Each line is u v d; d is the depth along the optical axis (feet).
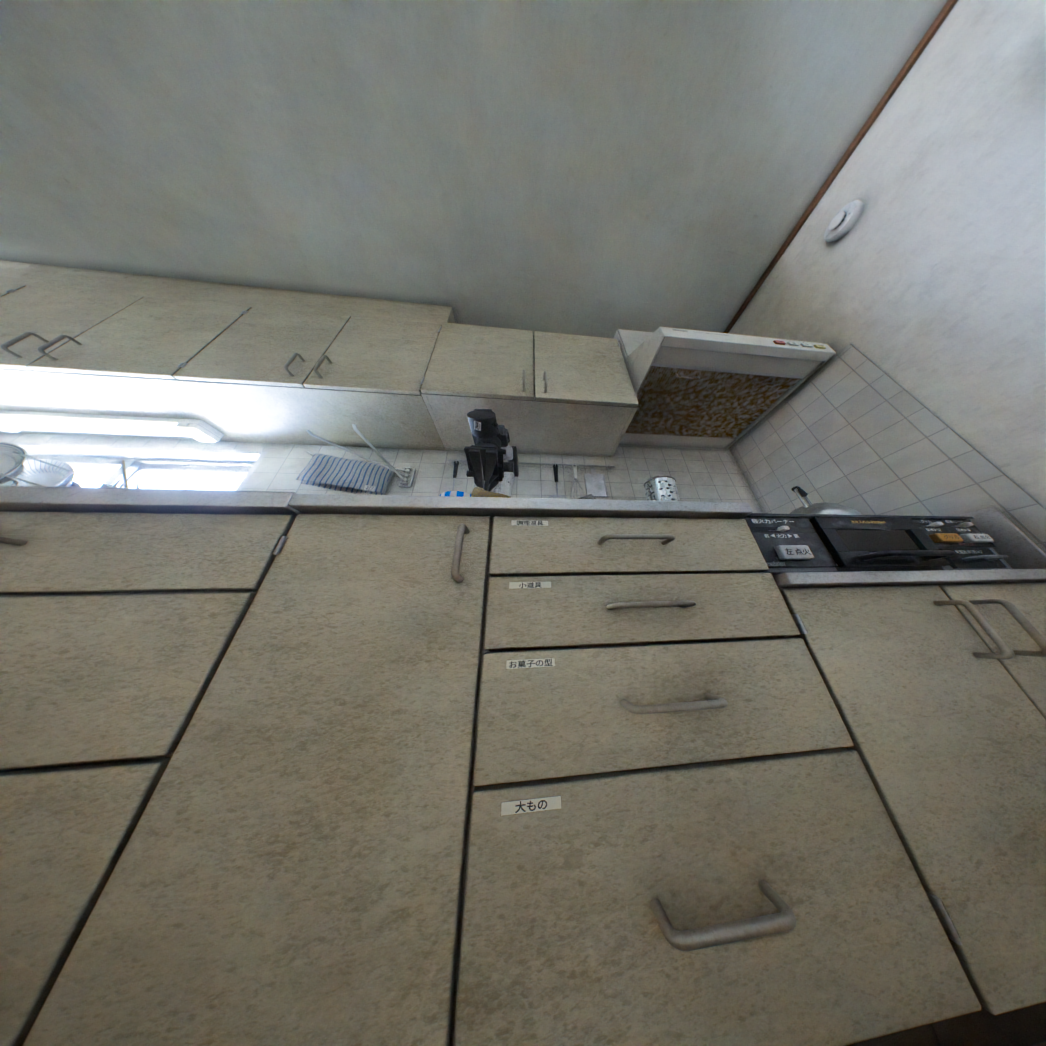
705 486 4.404
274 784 0.929
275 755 0.965
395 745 1.014
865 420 2.974
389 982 0.757
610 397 3.456
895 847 1.020
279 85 2.652
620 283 4.293
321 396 3.165
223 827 0.868
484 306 4.531
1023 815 1.115
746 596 1.487
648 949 0.835
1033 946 0.928
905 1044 0.935
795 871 0.958
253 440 3.830
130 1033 0.681
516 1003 0.762
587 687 1.180
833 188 3.310
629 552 1.549
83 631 1.085
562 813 0.969
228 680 1.059
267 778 0.934
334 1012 0.725
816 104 2.854
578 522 1.616
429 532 1.477
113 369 2.809
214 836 0.856
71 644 1.060
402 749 1.010
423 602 1.287
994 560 1.997
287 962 0.756
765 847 0.981
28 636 1.058
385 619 1.231
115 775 0.897
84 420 3.274
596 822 0.967
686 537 1.646
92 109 2.736
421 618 1.250
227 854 0.841
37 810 0.843
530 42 2.499
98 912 0.764
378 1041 0.711
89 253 3.744
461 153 3.068
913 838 1.039
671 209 3.543
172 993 0.714
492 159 3.115
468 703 1.104
